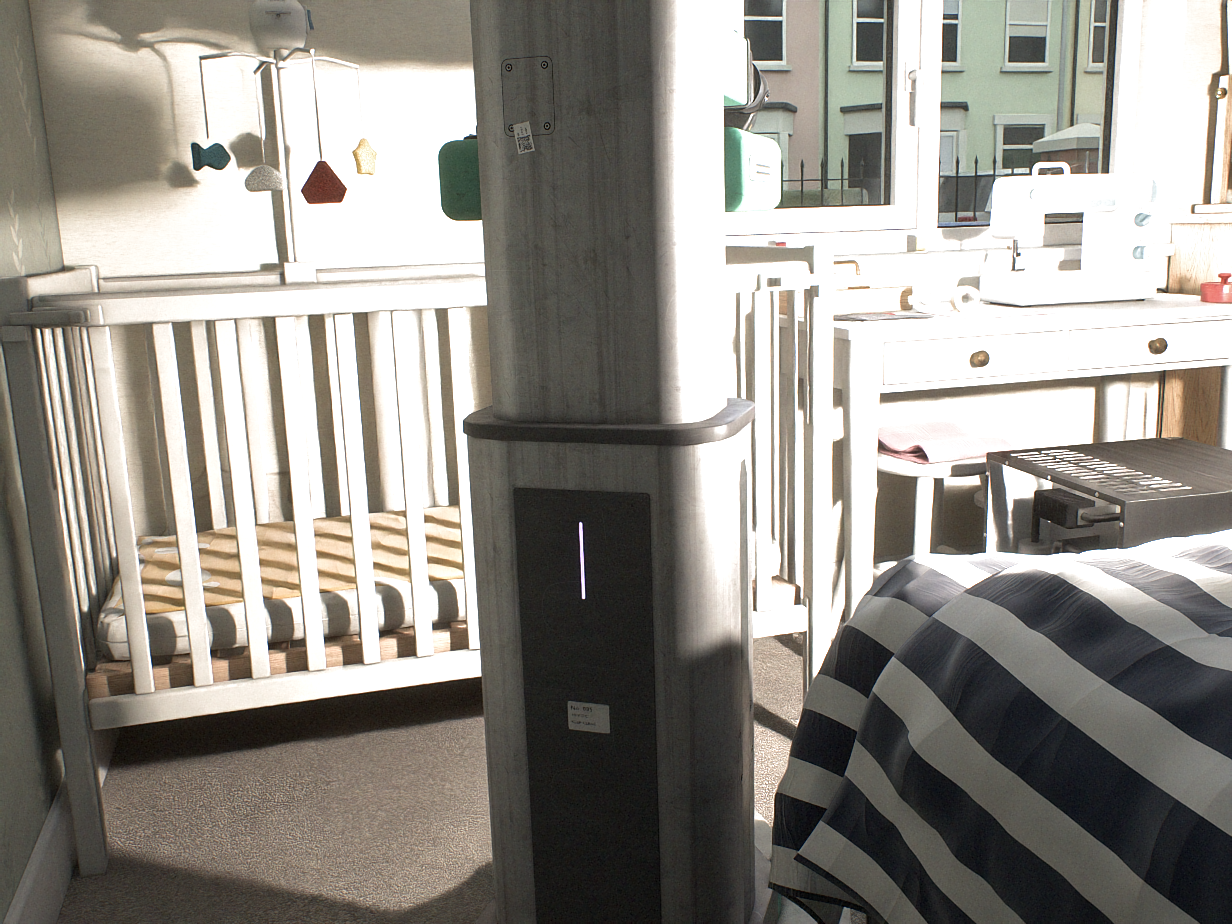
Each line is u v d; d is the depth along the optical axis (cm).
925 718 87.8
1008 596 90.3
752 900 131.7
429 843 177.8
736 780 120.8
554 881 123.9
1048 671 80.6
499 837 126.5
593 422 113.9
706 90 108.3
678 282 109.2
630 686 116.0
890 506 276.7
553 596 116.6
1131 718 73.0
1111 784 71.7
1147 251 244.5
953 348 220.3
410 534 177.0
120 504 164.1
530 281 112.8
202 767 205.7
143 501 228.0
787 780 105.0
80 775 168.2
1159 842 66.4
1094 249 252.6
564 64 107.2
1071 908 72.1
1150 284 246.4
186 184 219.0
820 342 188.3
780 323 238.9
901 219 279.8
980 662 85.0
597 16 105.3
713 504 111.9
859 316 223.2
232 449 167.0
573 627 116.6
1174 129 280.0
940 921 85.4
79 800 168.8
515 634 119.1
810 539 196.2
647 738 116.7
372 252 231.1
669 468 110.1
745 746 124.3
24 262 183.7
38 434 157.6
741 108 179.3
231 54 183.7
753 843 131.0
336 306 166.7
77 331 196.6
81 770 168.1
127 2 210.3
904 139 275.9
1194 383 278.7
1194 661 75.4
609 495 112.3
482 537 119.0
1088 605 84.4
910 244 281.2
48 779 168.7
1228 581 86.5
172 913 161.7
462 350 173.7
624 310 110.4
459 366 174.0
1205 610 82.9
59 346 181.3
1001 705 80.8
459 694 234.1
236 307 162.8
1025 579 91.4
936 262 263.5
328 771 202.6
